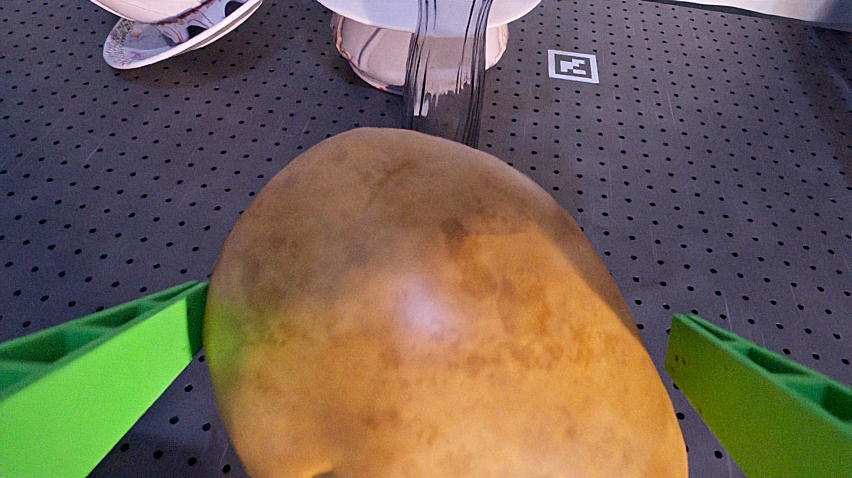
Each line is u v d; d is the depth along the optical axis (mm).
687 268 515
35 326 435
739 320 476
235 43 698
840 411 67
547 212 88
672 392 430
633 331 91
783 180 594
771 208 566
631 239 536
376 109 630
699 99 679
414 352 73
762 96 691
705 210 558
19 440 54
